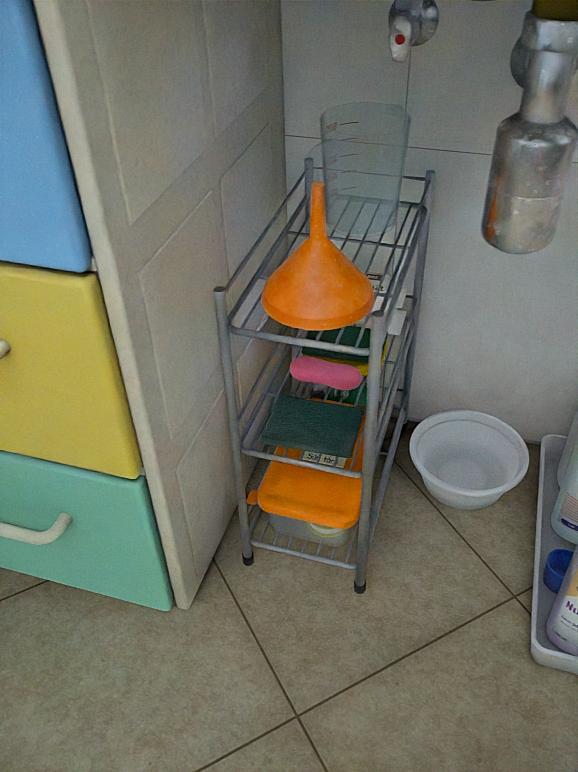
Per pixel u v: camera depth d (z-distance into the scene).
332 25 0.772
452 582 0.883
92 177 0.478
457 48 0.750
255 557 0.917
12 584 0.895
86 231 0.513
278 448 0.906
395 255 0.928
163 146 0.560
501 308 0.932
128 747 0.742
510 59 0.738
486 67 0.753
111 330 0.582
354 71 0.795
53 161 0.466
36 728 0.759
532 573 0.891
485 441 1.028
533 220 0.559
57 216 0.493
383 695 0.777
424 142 0.823
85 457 0.668
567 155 0.530
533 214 0.555
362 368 0.851
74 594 0.882
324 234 0.652
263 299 0.690
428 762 0.724
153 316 0.595
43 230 0.505
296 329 0.939
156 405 0.638
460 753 0.730
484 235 0.592
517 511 0.966
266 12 0.730
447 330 0.979
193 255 0.653
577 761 0.723
